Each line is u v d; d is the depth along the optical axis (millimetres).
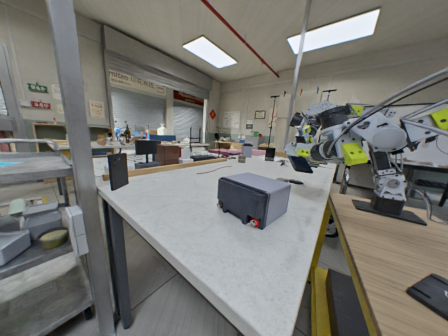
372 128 319
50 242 624
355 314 641
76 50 455
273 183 434
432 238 501
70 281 828
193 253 287
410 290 305
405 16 2180
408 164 2057
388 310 275
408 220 600
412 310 277
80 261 954
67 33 435
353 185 3451
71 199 1992
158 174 794
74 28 443
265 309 201
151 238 331
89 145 520
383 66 3006
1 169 595
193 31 2780
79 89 475
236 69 4266
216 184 691
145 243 1298
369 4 2027
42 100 2402
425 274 357
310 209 499
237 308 200
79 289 790
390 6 2037
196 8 2263
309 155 491
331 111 379
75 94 471
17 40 2129
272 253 299
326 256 1277
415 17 2187
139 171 752
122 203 462
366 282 328
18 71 2175
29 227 654
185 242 315
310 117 758
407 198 2782
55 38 420
